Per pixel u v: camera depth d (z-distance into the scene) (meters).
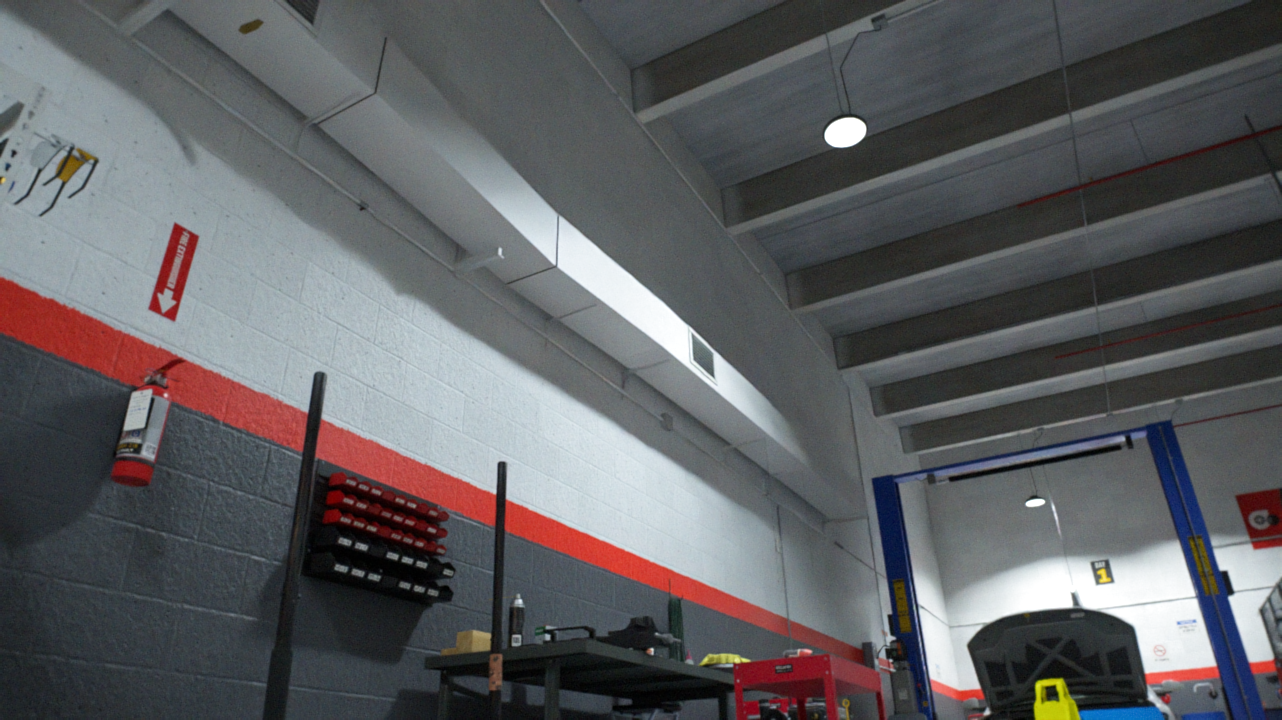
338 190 3.628
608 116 6.512
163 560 2.527
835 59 7.125
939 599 14.006
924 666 9.243
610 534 4.955
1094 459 14.090
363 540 3.128
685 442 6.260
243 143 3.215
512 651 3.118
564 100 5.880
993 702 7.935
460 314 4.192
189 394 2.749
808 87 7.409
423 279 4.000
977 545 14.483
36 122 1.828
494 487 4.087
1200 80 6.715
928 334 10.911
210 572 2.656
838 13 6.278
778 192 8.280
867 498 11.085
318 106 3.424
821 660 3.200
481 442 4.085
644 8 6.616
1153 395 12.668
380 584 3.126
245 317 3.028
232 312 2.983
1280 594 10.300
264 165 3.285
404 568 3.317
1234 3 6.615
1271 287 10.601
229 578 2.710
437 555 3.521
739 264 8.591
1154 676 12.413
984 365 12.264
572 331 5.161
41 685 2.137
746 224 8.375
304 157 3.492
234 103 3.222
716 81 6.671
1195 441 13.418
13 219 2.370
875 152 7.883
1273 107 7.682
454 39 4.782
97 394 2.472
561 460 4.684
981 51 7.064
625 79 7.039
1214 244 9.540
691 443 6.354
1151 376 12.768
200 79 3.101
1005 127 7.312
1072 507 13.962
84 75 2.677
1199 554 8.100
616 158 6.445
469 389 4.106
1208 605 7.904
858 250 9.689
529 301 4.804
